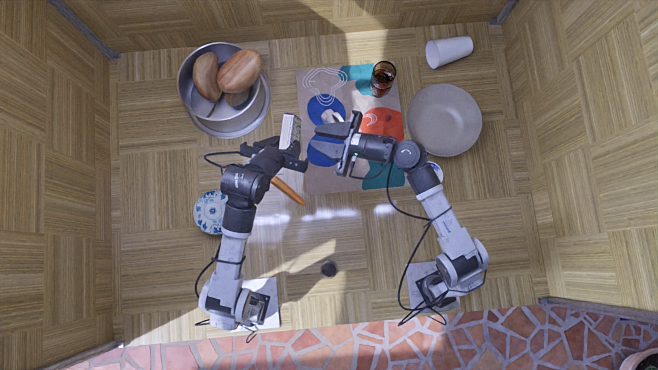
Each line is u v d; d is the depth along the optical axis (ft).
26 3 3.200
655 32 2.558
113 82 4.429
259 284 4.063
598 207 3.247
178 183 4.253
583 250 3.488
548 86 3.771
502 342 6.674
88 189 3.825
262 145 2.854
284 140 3.023
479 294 4.084
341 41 4.516
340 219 4.200
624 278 3.034
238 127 4.270
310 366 6.603
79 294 3.531
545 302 4.017
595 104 3.168
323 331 6.691
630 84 2.801
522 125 4.310
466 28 4.548
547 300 4.052
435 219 2.718
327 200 4.231
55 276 3.240
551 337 6.690
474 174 4.281
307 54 4.490
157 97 4.403
